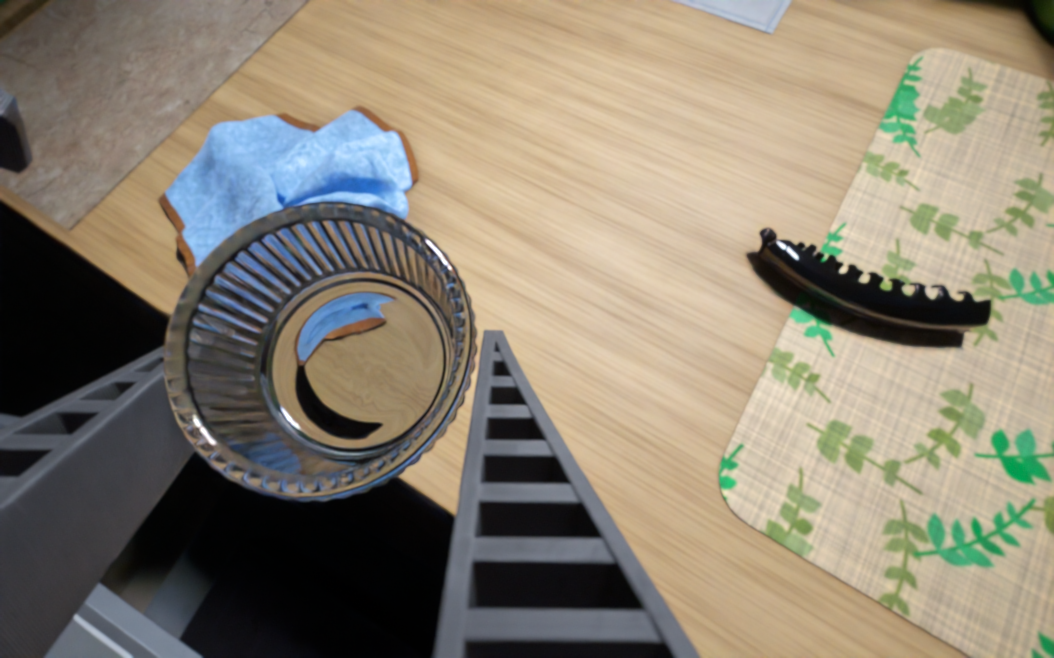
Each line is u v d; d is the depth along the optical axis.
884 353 0.345
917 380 0.337
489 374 0.084
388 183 0.386
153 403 0.081
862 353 0.346
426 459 0.340
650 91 0.445
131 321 1.306
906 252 0.371
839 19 0.462
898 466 0.318
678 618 0.297
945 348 0.343
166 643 0.308
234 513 0.897
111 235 0.426
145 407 0.080
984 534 0.301
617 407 0.345
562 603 0.056
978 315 0.327
